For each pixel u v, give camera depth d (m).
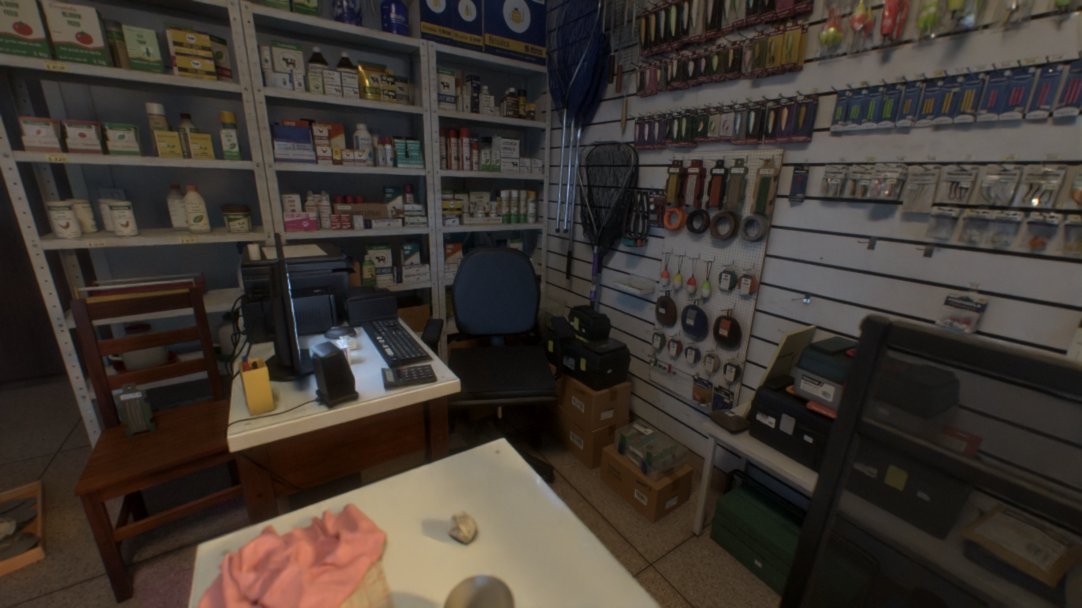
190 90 1.846
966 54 1.083
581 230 2.496
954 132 1.120
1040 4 0.973
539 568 0.674
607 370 1.952
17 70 1.570
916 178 1.170
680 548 1.614
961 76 1.100
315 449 1.190
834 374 1.210
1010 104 1.012
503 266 2.022
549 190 2.715
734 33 1.576
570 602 0.622
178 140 1.672
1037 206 0.998
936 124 1.141
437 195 2.288
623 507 1.806
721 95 1.652
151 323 2.867
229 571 0.608
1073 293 0.990
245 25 1.679
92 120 2.473
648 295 2.118
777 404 1.370
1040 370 0.422
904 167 1.180
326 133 1.984
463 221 2.433
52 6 1.416
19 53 1.399
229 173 2.897
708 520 1.753
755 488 1.682
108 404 1.479
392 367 1.332
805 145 1.426
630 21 1.996
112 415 1.489
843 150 1.336
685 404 2.012
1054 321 1.020
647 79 1.867
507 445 0.980
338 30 1.857
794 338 1.398
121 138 1.583
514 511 0.788
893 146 1.231
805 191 1.445
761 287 1.621
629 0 1.883
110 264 2.679
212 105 2.760
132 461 1.324
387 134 3.394
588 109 2.224
